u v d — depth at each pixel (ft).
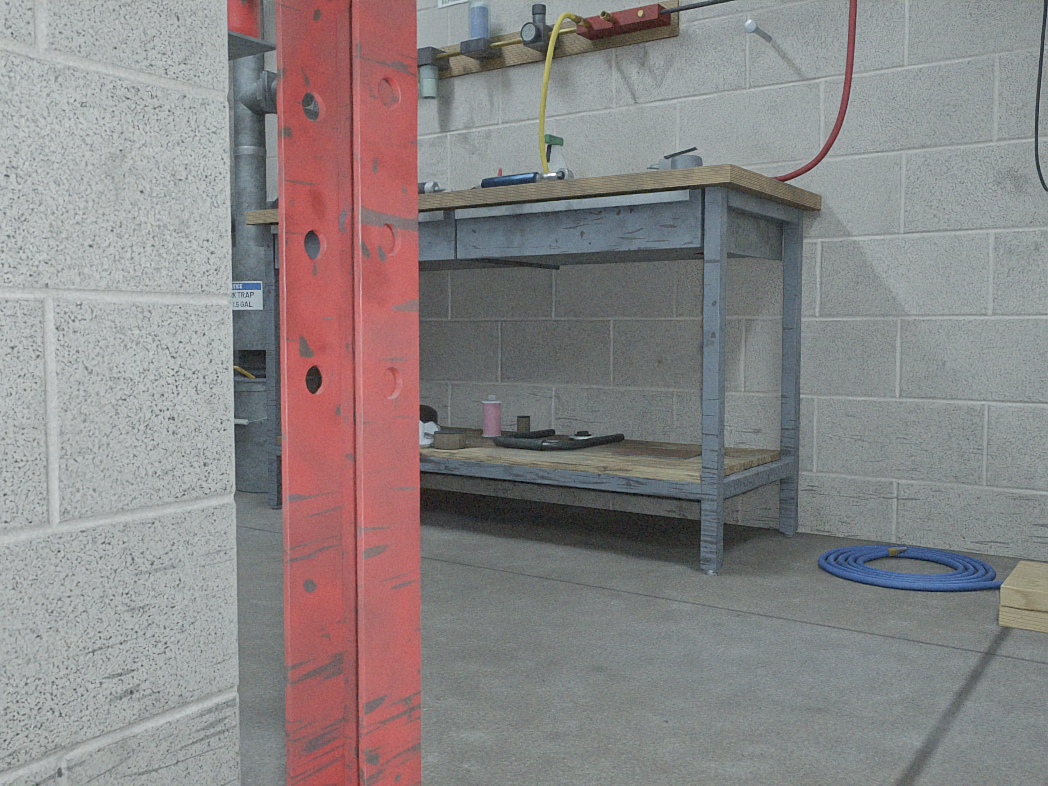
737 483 7.348
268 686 4.907
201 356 3.235
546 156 9.365
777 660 5.295
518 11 10.028
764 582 6.925
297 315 2.363
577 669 5.154
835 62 8.270
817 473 8.543
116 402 2.988
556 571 7.237
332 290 2.455
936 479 7.988
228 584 3.359
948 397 7.904
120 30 2.952
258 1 3.536
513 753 4.134
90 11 2.872
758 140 8.681
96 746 2.978
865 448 8.294
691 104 9.017
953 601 6.444
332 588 2.492
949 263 7.850
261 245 10.623
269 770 3.974
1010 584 5.908
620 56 9.401
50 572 2.834
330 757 2.507
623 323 9.531
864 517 8.327
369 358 2.221
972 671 5.126
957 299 7.830
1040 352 7.517
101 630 2.974
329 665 2.493
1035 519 7.595
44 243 2.783
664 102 9.178
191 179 3.177
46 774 2.847
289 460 2.359
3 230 2.687
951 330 7.867
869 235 8.195
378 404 2.251
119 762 3.037
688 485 7.164
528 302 10.138
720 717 4.518
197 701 3.280
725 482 7.166
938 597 6.540
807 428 8.562
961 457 7.873
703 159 8.980
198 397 3.231
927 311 7.961
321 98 2.403
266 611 6.210
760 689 4.869
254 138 10.511
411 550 2.364
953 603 6.397
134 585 3.062
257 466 10.647
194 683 3.256
